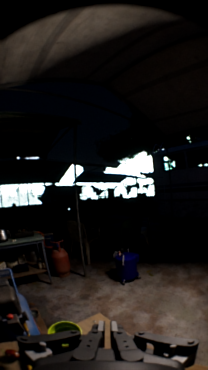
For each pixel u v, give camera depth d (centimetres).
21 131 217.7
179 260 230.5
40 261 175.4
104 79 170.3
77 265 243.6
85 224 556.3
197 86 138.0
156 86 166.1
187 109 192.9
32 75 95.8
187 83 140.2
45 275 197.9
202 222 500.7
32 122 170.5
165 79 145.3
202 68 101.3
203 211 360.0
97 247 343.2
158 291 152.5
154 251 290.7
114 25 48.0
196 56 86.6
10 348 15.2
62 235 469.2
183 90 155.5
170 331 83.3
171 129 271.5
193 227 447.0
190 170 382.3
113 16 34.9
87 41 67.3
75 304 134.1
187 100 173.0
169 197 445.8
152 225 552.0
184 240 333.1
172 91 165.7
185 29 45.4
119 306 131.8
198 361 38.3
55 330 25.4
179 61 106.4
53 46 60.8
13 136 216.8
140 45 87.7
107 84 186.9
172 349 5.1
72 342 7.2
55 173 867.6
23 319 51.5
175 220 605.8
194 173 373.8
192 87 143.5
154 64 125.9
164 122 252.4
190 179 385.7
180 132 271.8
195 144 365.9
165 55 105.0
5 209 808.1
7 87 92.6
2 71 61.0
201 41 58.6
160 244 329.5
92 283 183.6
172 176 430.7
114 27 51.0
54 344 5.8
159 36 67.8
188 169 386.3
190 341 5.2
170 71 128.8
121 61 122.1
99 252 309.0
